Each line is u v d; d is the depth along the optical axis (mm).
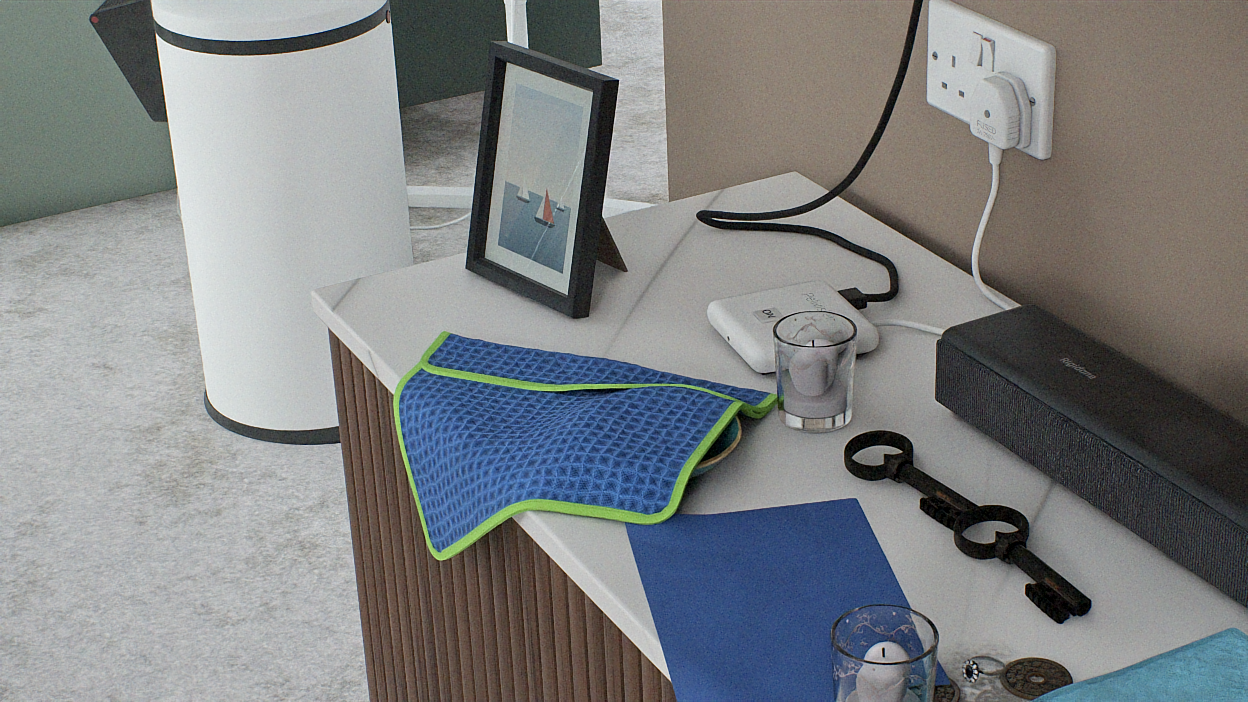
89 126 3706
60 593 2670
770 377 1541
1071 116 1561
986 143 1663
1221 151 1429
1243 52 1388
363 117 2838
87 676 2510
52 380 3182
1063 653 1230
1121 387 1376
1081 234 1584
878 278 1680
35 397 3136
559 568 1383
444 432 1491
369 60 2823
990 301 1636
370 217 2897
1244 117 1402
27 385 3171
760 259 1720
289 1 2763
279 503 2840
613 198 3702
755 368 1534
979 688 1203
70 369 3211
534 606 1444
